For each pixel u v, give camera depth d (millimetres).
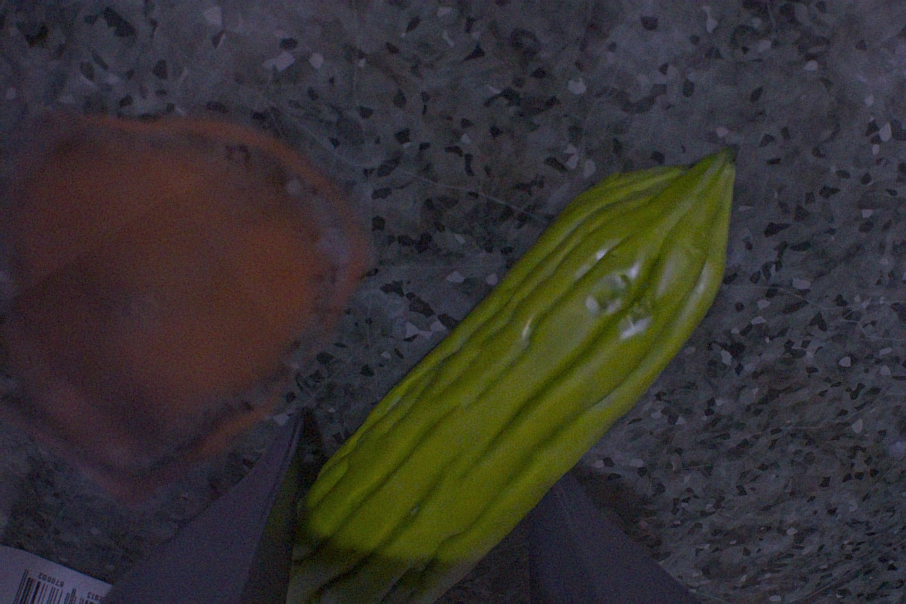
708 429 199
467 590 227
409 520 157
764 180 161
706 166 140
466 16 136
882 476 216
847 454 209
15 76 129
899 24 143
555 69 144
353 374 179
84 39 128
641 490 209
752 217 165
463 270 166
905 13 142
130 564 212
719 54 144
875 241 171
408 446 152
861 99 152
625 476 206
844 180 162
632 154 155
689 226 137
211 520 131
